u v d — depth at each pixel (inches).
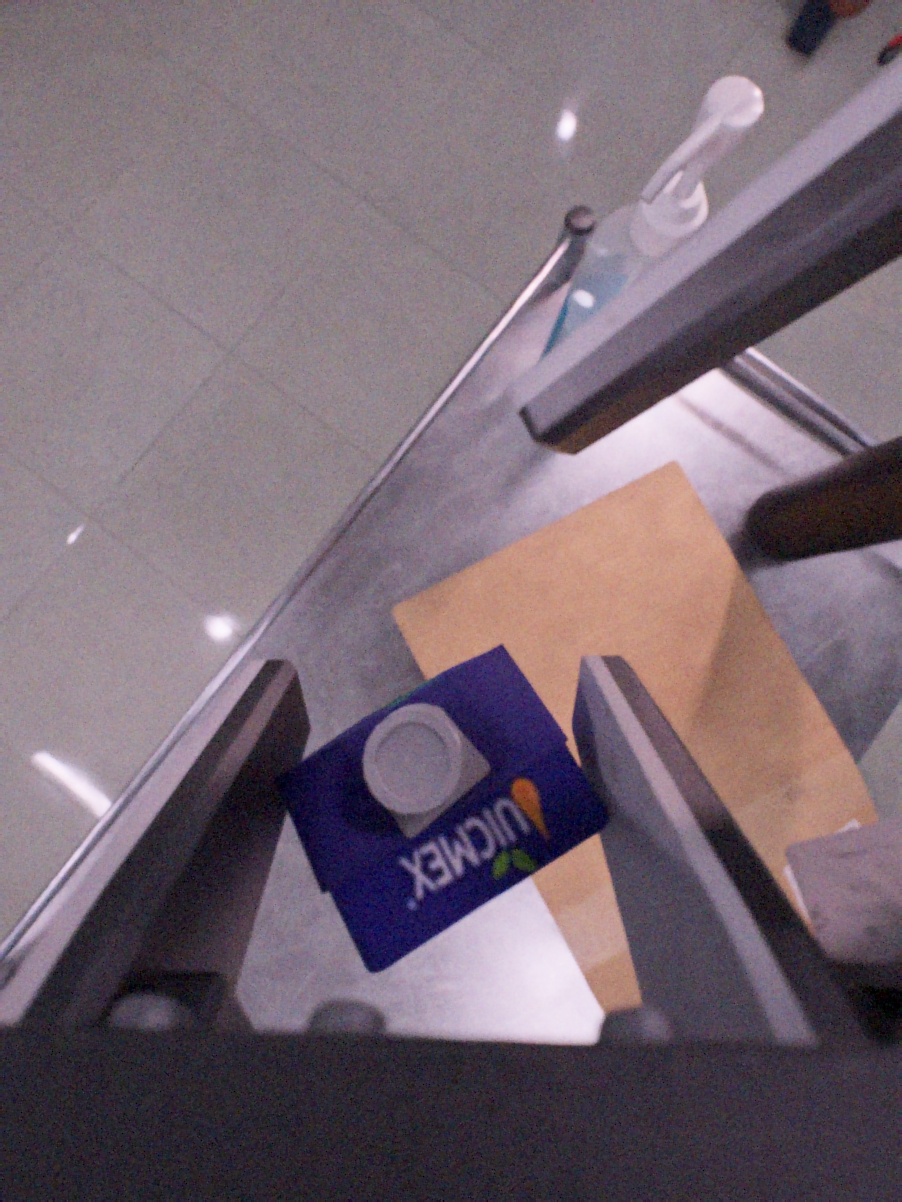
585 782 2.94
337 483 49.67
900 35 52.11
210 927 2.27
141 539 48.95
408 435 13.49
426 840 2.90
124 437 49.78
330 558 14.95
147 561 48.81
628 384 1.99
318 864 2.88
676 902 2.04
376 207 52.25
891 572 15.13
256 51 53.57
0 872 46.15
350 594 14.86
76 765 47.05
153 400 50.14
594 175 52.86
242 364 50.59
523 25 54.25
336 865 2.87
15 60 53.12
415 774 2.72
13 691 47.55
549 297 15.74
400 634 14.78
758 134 53.51
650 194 7.40
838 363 51.44
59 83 52.96
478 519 15.11
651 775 2.35
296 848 14.23
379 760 2.76
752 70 54.16
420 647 14.59
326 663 14.68
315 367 50.68
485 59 53.84
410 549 15.00
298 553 49.03
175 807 2.27
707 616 14.78
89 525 48.99
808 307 2.23
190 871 2.11
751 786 14.37
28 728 47.28
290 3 54.11
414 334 51.10
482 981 13.99
